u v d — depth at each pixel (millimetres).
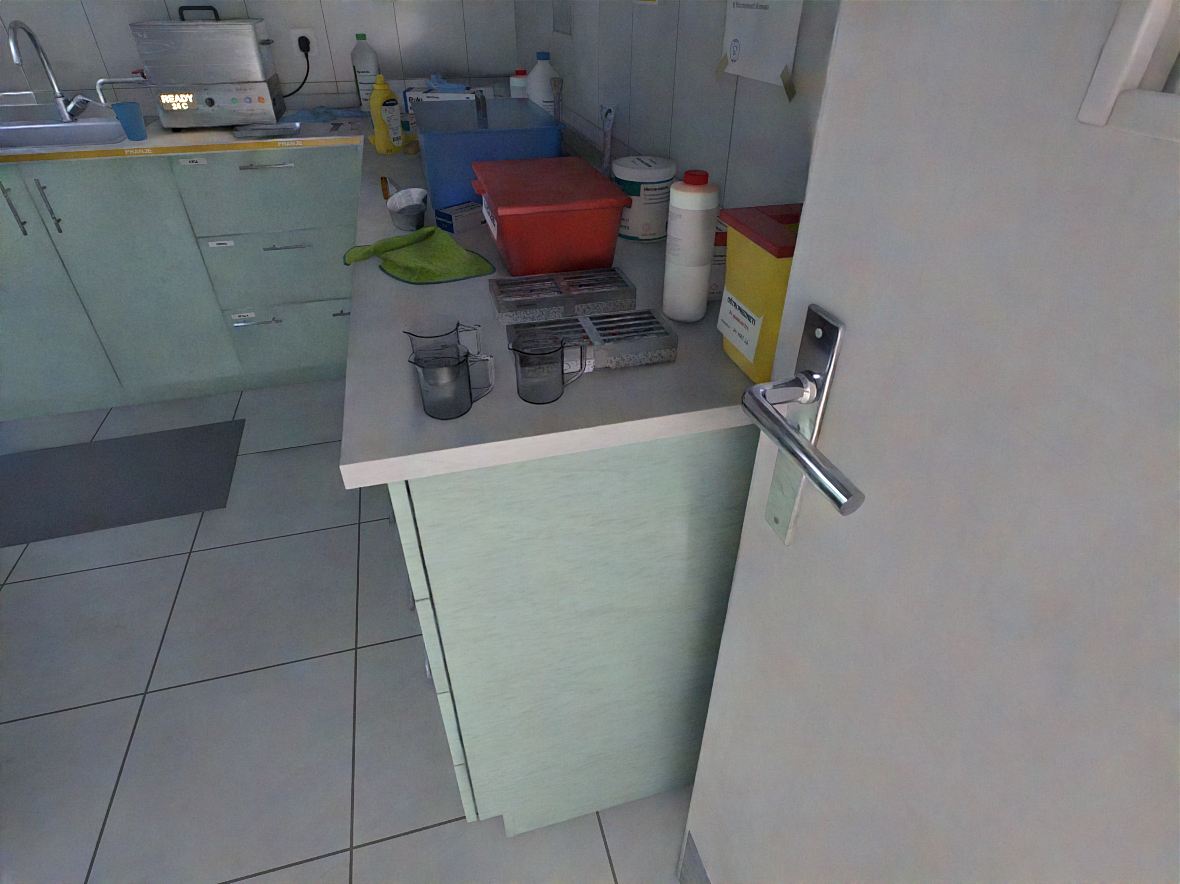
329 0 2273
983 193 321
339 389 2487
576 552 802
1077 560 306
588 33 1605
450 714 921
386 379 768
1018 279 310
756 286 704
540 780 1090
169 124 2015
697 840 970
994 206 316
